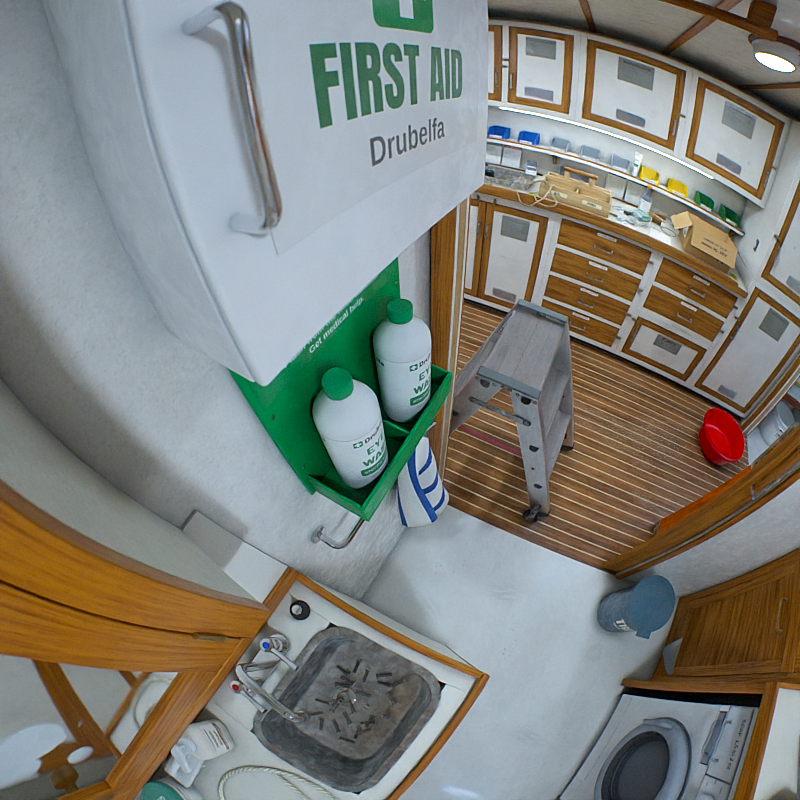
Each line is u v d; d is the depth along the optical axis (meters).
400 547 1.465
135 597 0.122
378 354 0.522
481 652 1.149
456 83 0.234
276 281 0.177
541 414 1.043
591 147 1.582
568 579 1.304
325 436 0.441
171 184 0.102
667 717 0.523
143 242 0.153
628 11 0.476
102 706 0.092
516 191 1.604
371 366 0.593
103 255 0.167
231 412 0.351
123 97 0.071
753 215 1.048
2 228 0.083
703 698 0.704
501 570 1.368
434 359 0.859
